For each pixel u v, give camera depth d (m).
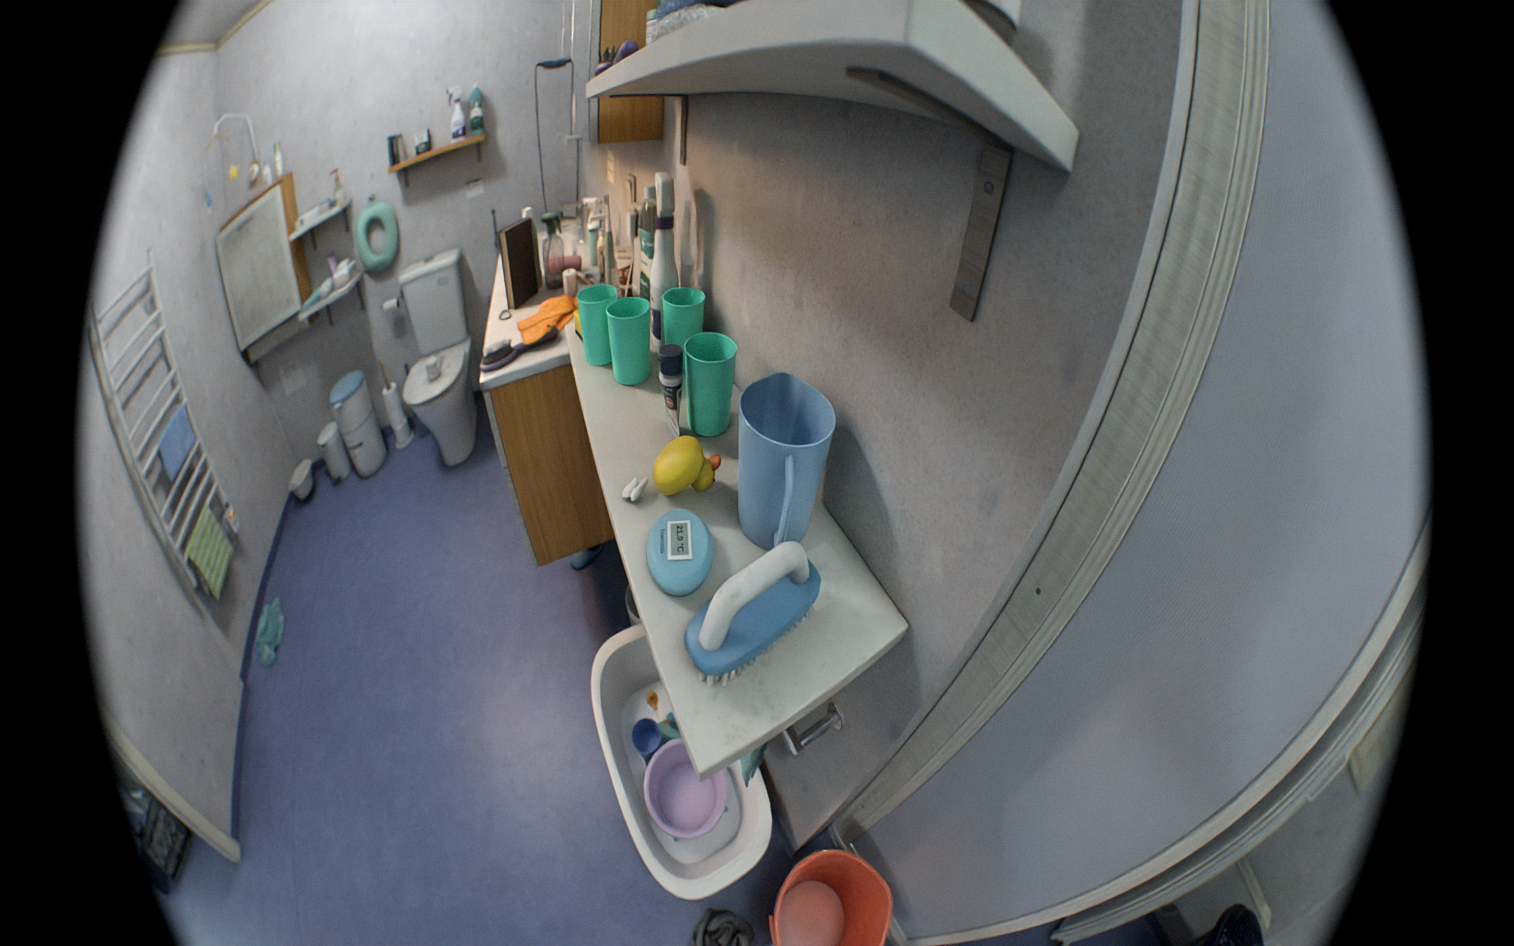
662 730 1.137
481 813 0.877
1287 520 0.106
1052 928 0.715
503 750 1.028
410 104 1.159
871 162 0.322
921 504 0.366
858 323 0.393
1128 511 0.271
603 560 1.589
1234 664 0.156
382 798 0.762
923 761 0.610
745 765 0.723
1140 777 0.252
